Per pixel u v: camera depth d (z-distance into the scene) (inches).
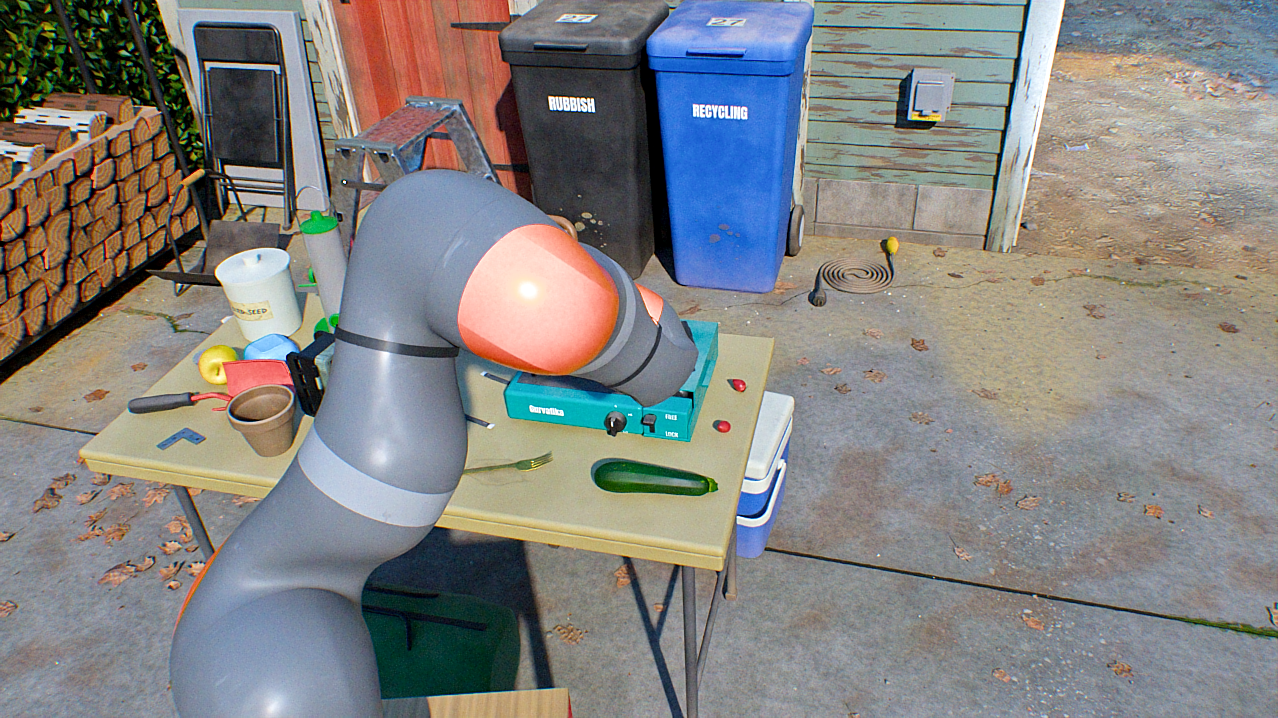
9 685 83.59
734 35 111.82
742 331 126.33
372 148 107.66
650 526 57.16
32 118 131.82
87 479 106.89
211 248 148.42
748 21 115.39
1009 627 83.87
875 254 142.45
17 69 143.33
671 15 121.02
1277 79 196.70
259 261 75.21
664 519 57.60
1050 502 96.70
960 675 79.96
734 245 129.08
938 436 106.26
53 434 114.30
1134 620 83.88
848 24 129.46
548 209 133.87
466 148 121.90
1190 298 127.96
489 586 90.71
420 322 29.71
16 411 118.69
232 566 32.01
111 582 93.43
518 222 28.49
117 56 161.05
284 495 30.64
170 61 172.66
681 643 84.06
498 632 75.45
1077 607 85.37
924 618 85.13
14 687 83.39
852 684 79.70
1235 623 83.11
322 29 151.45
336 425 29.55
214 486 64.44
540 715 47.21
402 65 152.11
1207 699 76.98
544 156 128.55
